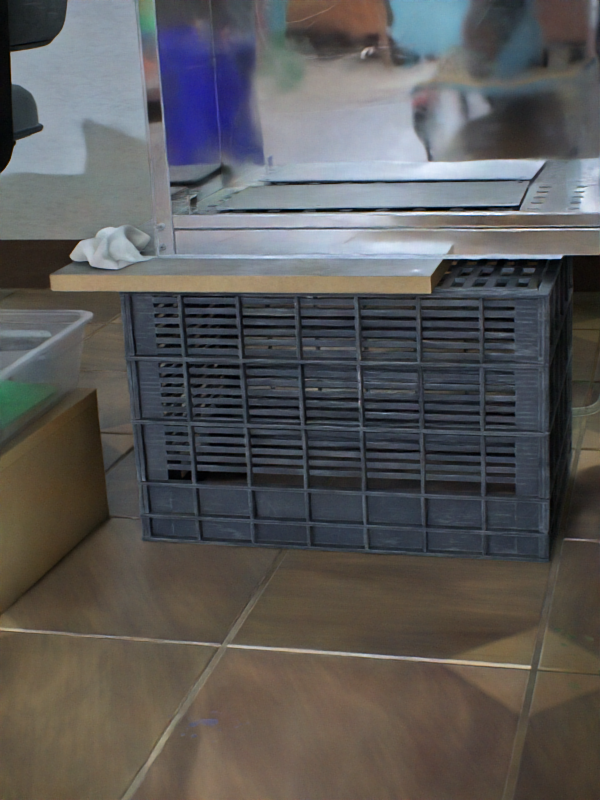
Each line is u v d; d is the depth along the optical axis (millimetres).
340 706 1206
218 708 1214
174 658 1305
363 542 1515
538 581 1420
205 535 1560
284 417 1829
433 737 1151
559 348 1522
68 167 2736
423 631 1330
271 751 1144
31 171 2758
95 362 2288
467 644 1300
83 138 2711
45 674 1288
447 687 1228
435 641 1309
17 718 1216
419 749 1135
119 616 1395
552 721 1165
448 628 1333
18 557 1440
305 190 1608
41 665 1305
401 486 1690
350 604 1393
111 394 2113
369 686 1236
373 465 1485
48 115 2714
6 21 1711
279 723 1185
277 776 1109
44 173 2753
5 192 2786
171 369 1509
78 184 2742
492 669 1254
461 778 1093
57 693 1254
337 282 1412
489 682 1232
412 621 1351
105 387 2149
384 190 1579
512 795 1071
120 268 1498
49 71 2686
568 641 1296
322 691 1232
